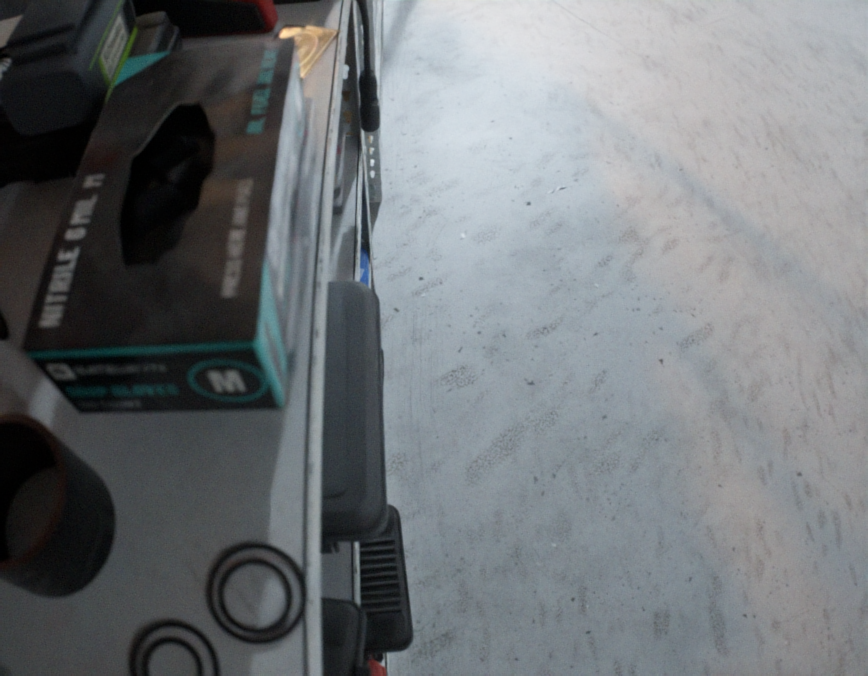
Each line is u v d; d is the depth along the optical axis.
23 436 0.303
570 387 1.401
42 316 0.270
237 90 0.352
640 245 1.617
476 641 1.118
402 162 1.741
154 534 0.323
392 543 0.645
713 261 1.601
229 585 0.312
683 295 1.540
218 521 0.330
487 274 1.551
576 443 1.333
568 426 1.352
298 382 0.376
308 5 0.593
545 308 1.505
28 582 0.266
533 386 1.400
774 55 2.185
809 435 1.346
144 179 0.339
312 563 0.322
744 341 1.476
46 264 0.285
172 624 0.295
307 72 0.528
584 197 1.696
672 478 1.293
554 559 1.204
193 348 0.269
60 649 0.283
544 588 1.173
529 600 1.161
